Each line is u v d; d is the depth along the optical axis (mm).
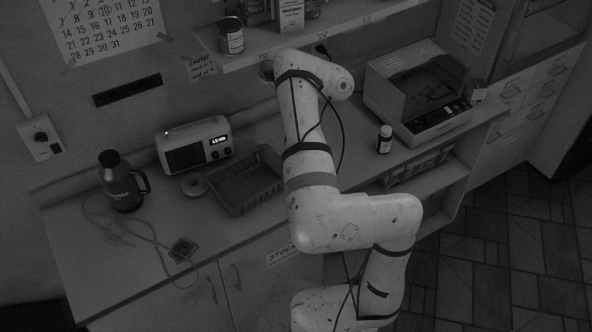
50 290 1956
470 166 2256
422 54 1832
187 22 1486
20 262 1772
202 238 1540
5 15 1206
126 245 1525
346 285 1368
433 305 2349
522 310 2330
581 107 2450
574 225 2651
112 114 1562
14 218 1628
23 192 1578
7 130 1408
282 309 1572
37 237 1736
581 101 2437
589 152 2709
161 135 1626
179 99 1665
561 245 2568
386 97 1781
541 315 2313
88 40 1356
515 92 2187
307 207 1023
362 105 1953
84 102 1480
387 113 1818
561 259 2512
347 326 1315
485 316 2311
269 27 1500
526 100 2307
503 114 1936
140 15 1389
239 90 1783
